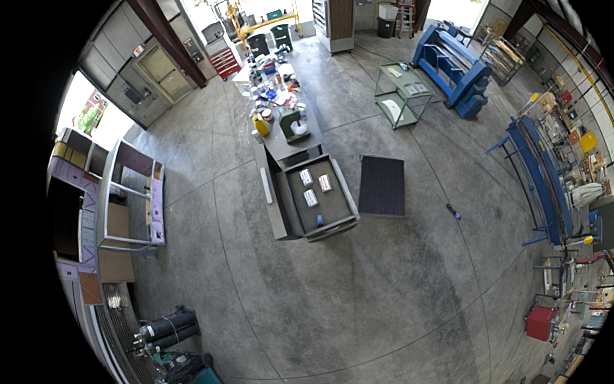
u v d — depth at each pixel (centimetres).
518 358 120.1
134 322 118.1
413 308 200.6
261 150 88.0
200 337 173.8
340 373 169.1
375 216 241.2
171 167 273.9
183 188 258.2
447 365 159.2
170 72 255.0
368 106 298.7
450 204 243.7
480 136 283.5
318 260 224.7
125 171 281.7
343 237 233.5
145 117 294.5
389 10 293.6
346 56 352.3
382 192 231.6
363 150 271.2
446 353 168.8
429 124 287.8
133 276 187.1
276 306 204.3
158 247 205.8
